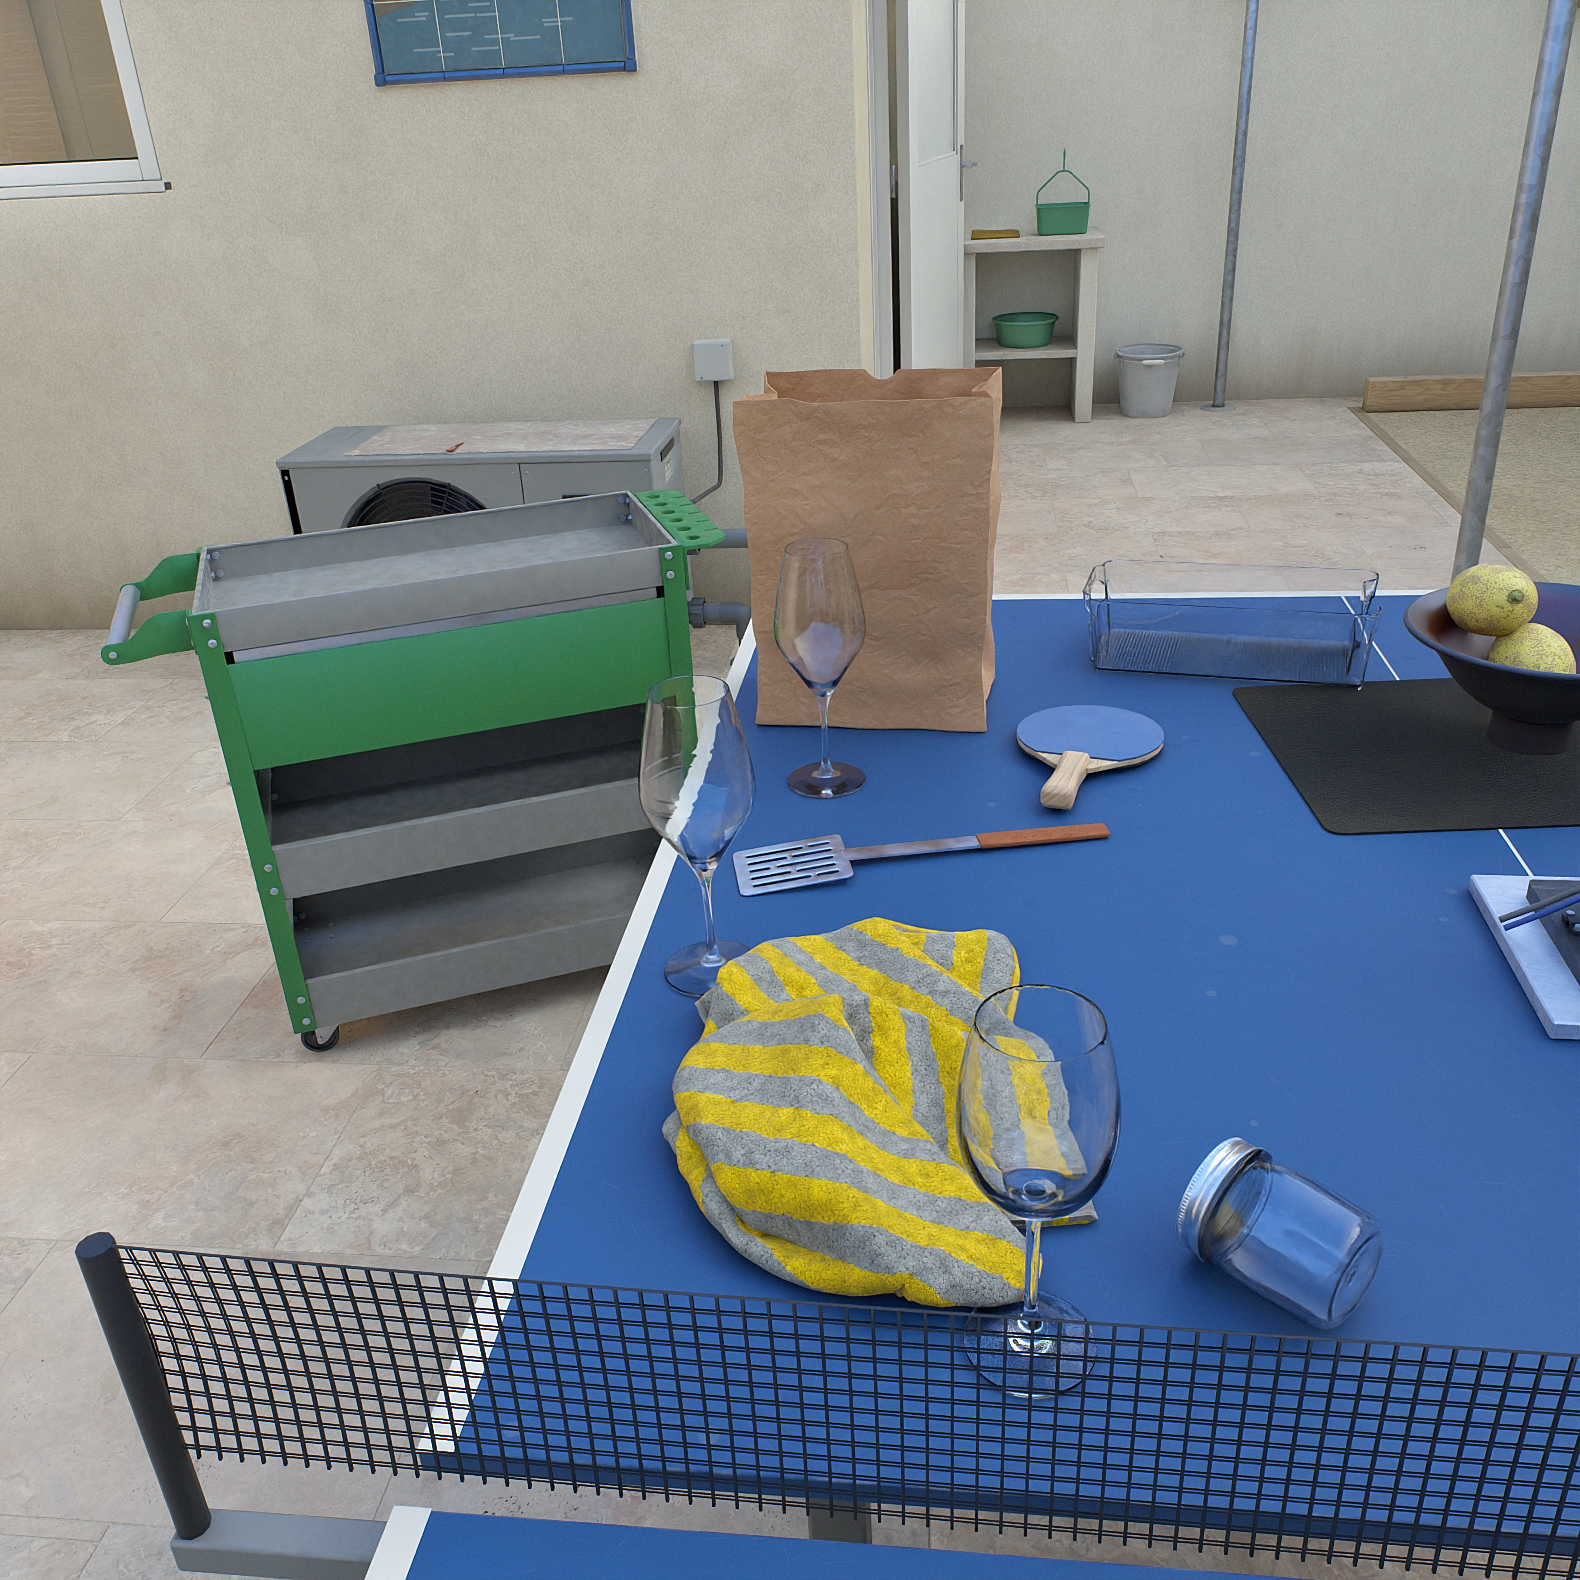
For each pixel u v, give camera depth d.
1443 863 1.237
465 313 3.749
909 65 4.594
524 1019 2.396
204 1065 2.330
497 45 3.439
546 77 3.465
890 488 1.418
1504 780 1.361
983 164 5.947
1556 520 4.499
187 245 3.756
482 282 3.707
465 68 3.476
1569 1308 0.803
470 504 3.801
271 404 3.925
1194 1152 0.931
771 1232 0.867
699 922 1.214
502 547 2.356
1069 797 1.338
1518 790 1.342
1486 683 1.353
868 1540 0.880
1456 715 1.496
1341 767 1.403
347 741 2.098
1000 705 1.587
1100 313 6.156
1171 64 5.702
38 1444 1.687
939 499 1.414
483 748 2.532
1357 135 5.737
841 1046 0.928
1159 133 5.817
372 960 2.447
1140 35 5.670
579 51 3.424
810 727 1.561
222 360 3.885
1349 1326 0.799
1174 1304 0.819
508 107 3.509
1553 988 1.043
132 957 2.637
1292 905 1.189
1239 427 5.804
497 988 2.353
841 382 1.540
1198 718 1.529
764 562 1.483
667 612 2.167
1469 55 5.569
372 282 3.742
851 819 1.366
